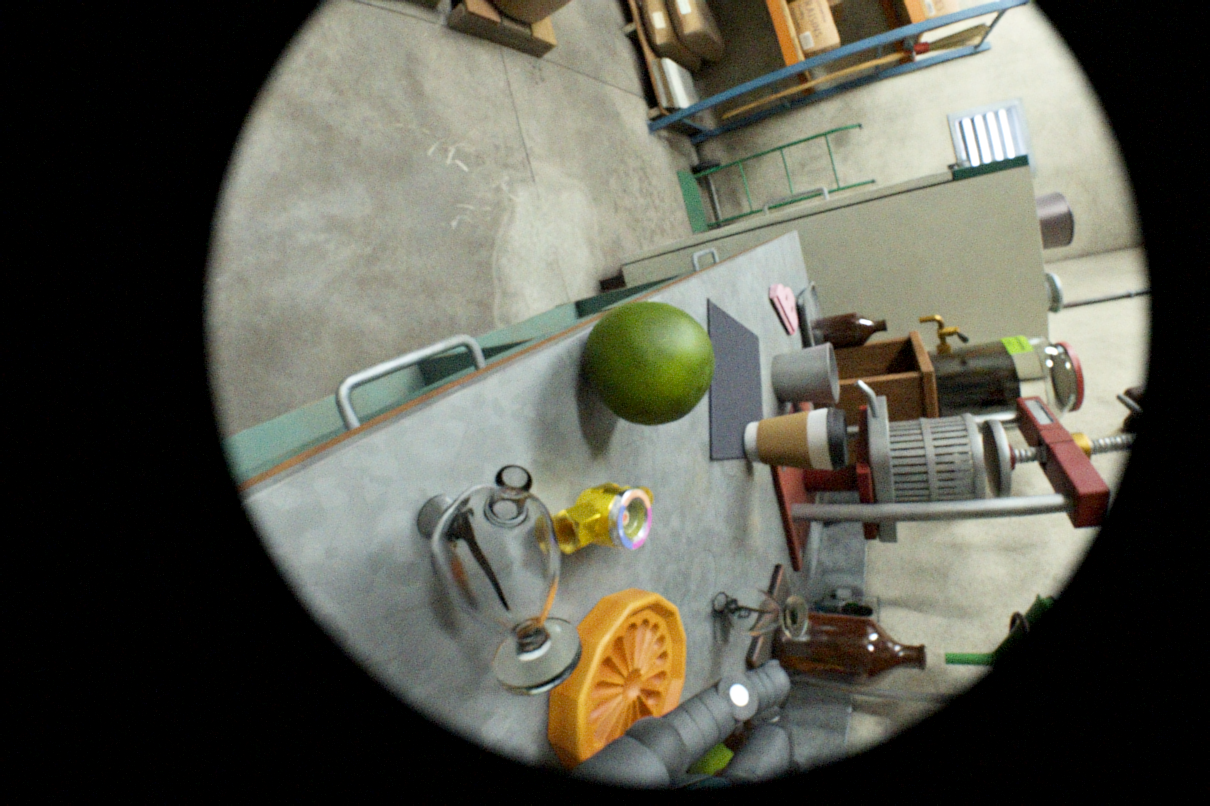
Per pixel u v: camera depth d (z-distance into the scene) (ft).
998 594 1.574
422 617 0.401
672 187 7.751
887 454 1.537
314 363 2.279
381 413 0.884
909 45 5.422
